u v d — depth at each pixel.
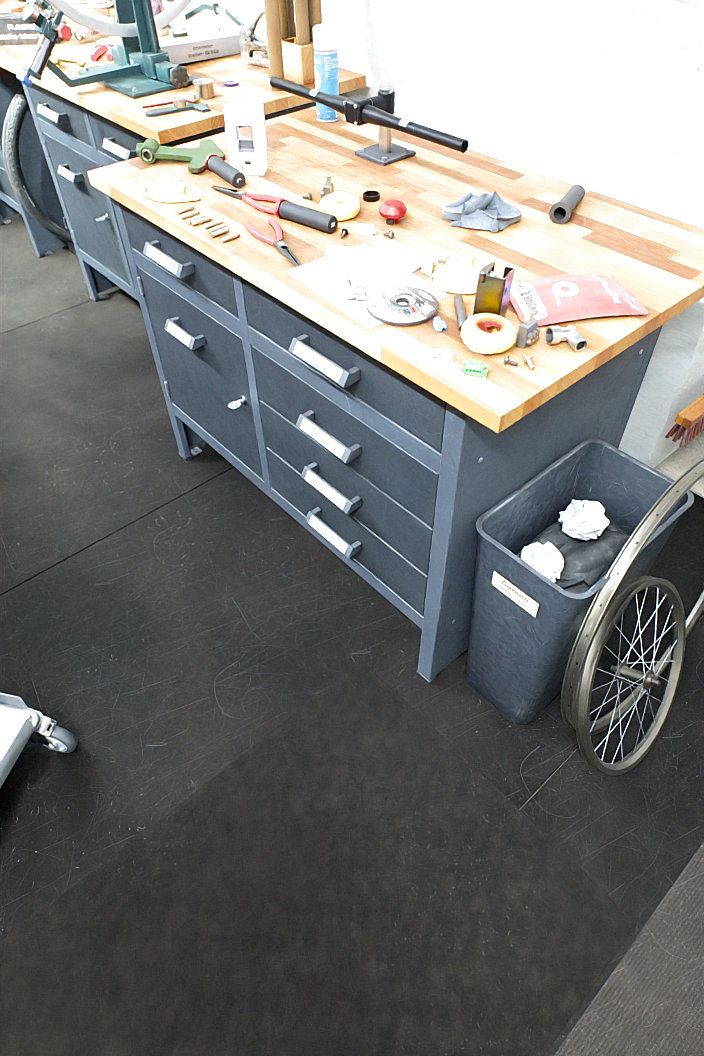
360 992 1.160
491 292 0.996
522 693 1.382
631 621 1.672
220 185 1.434
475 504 1.184
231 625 1.684
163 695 1.556
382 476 1.257
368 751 1.452
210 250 1.257
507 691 1.428
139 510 1.962
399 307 1.059
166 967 1.190
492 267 1.003
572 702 1.201
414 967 1.183
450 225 1.283
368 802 1.378
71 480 2.053
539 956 1.191
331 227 1.257
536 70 1.617
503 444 1.126
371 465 1.267
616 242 1.223
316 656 1.619
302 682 1.572
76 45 2.277
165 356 1.795
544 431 1.209
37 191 2.900
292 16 1.907
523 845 1.317
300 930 1.225
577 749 1.451
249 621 1.691
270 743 1.468
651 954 1.191
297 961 1.192
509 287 1.014
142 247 1.558
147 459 2.113
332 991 1.162
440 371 0.960
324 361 1.152
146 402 2.312
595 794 1.386
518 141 1.763
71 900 1.265
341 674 1.585
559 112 1.632
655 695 1.534
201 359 1.623
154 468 2.084
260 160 1.446
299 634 1.662
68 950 1.210
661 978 1.166
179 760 1.450
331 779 1.412
